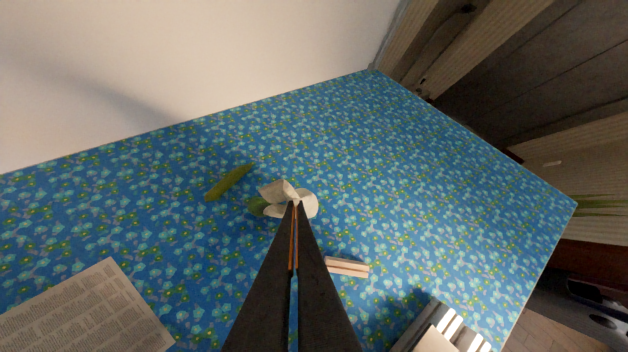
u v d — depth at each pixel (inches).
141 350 9.40
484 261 14.73
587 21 32.75
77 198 12.26
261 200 11.76
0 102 9.14
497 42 41.71
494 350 11.90
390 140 19.61
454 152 20.32
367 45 20.96
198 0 9.67
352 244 13.70
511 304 13.46
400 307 12.22
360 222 14.63
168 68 11.88
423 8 24.95
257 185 14.74
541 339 35.97
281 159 16.28
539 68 41.05
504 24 39.00
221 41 12.13
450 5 27.76
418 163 18.67
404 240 14.50
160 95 13.22
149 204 12.79
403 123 21.30
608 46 33.01
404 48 32.14
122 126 13.81
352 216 14.77
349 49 19.90
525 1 34.98
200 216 12.94
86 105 11.28
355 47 20.14
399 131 20.53
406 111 22.47
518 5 35.91
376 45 21.90
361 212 15.06
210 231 12.58
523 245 16.02
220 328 10.30
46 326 9.28
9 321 9.16
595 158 38.06
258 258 12.26
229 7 10.68
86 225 11.61
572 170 38.57
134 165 13.93
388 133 20.09
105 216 12.01
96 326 9.56
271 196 5.94
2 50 7.76
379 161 17.97
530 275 14.78
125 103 12.42
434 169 18.63
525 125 50.60
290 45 15.33
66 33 8.28
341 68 22.32
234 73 14.87
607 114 37.41
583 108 40.55
